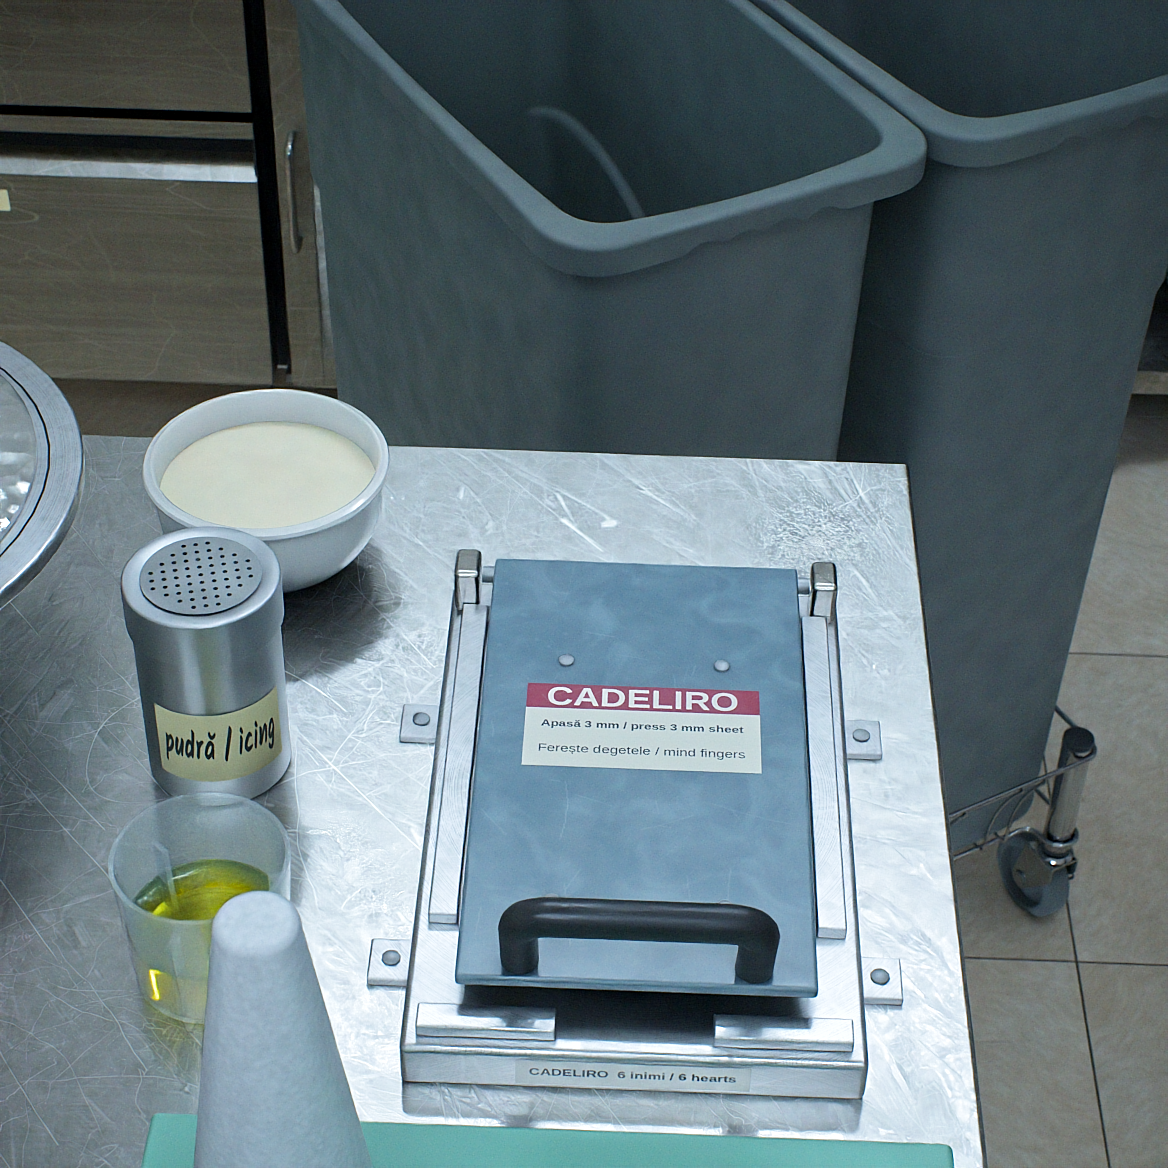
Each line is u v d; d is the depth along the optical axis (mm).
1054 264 1670
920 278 1655
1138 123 1623
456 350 1673
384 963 962
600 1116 912
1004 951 2166
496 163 1500
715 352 1553
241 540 1006
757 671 1043
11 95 2348
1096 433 1821
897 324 1698
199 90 2338
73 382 2809
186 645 969
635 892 944
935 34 1953
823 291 1574
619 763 998
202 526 1012
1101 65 1781
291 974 737
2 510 1026
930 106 1567
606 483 1213
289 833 1022
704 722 1018
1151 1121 2024
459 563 1092
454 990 929
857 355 1768
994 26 1884
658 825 972
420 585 1149
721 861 958
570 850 961
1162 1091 2049
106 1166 890
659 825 972
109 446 1228
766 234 1510
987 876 2236
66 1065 925
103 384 2807
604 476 1217
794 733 1014
